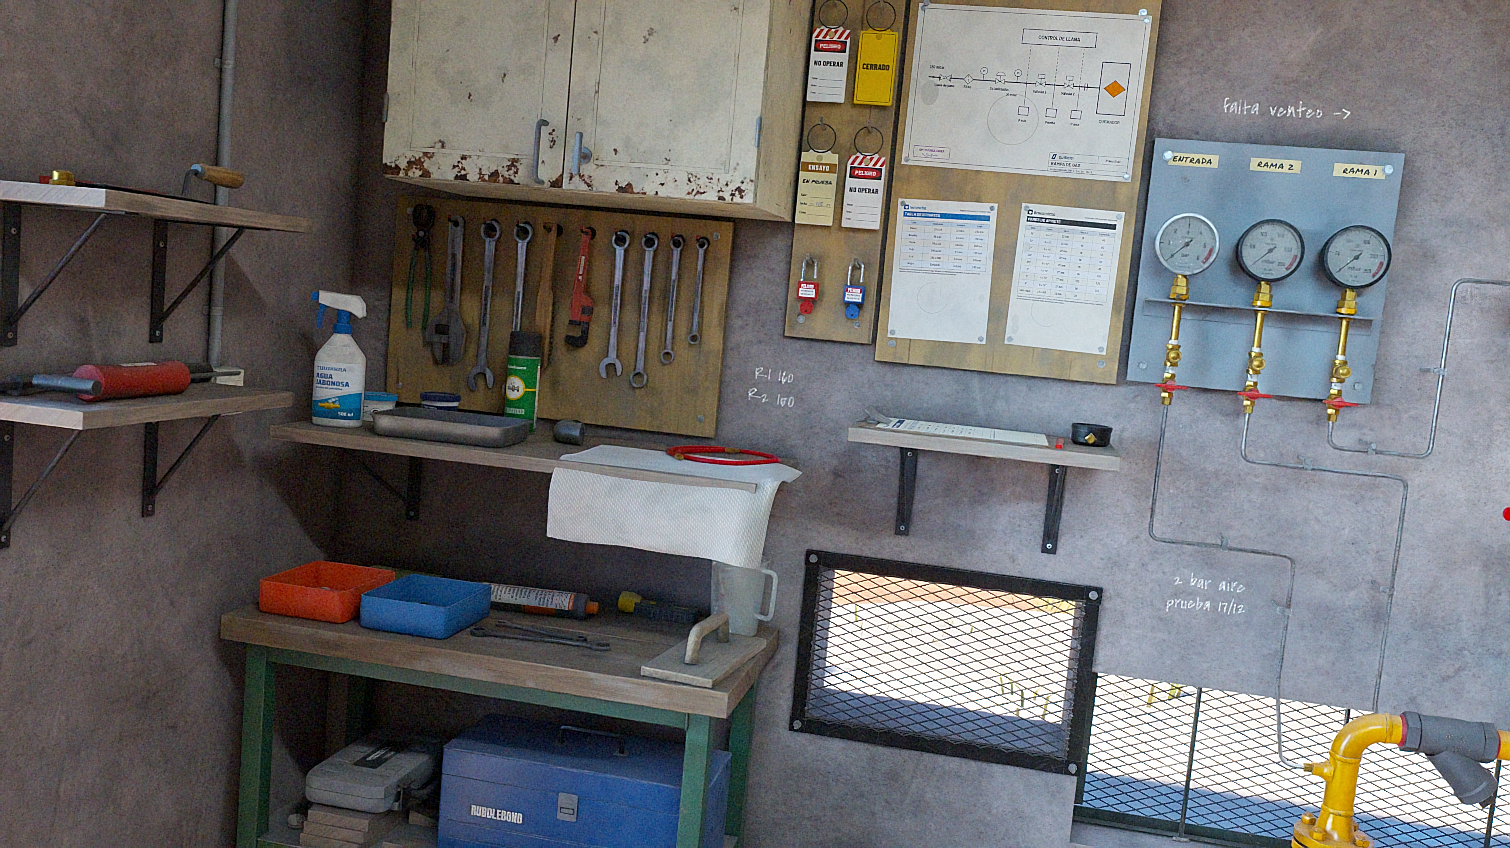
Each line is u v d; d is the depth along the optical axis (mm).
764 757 2571
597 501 2160
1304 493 2320
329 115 2518
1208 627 2374
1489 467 2254
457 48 2206
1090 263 2347
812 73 2403
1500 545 2260
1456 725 2113
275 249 2389
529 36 2178
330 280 2588
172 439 2157
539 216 2559
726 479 2144
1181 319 2313
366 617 2262
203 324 2204
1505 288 2226
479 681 2220
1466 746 2099
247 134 2267
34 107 1785
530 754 2334
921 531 2469
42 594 1902
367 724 2710
